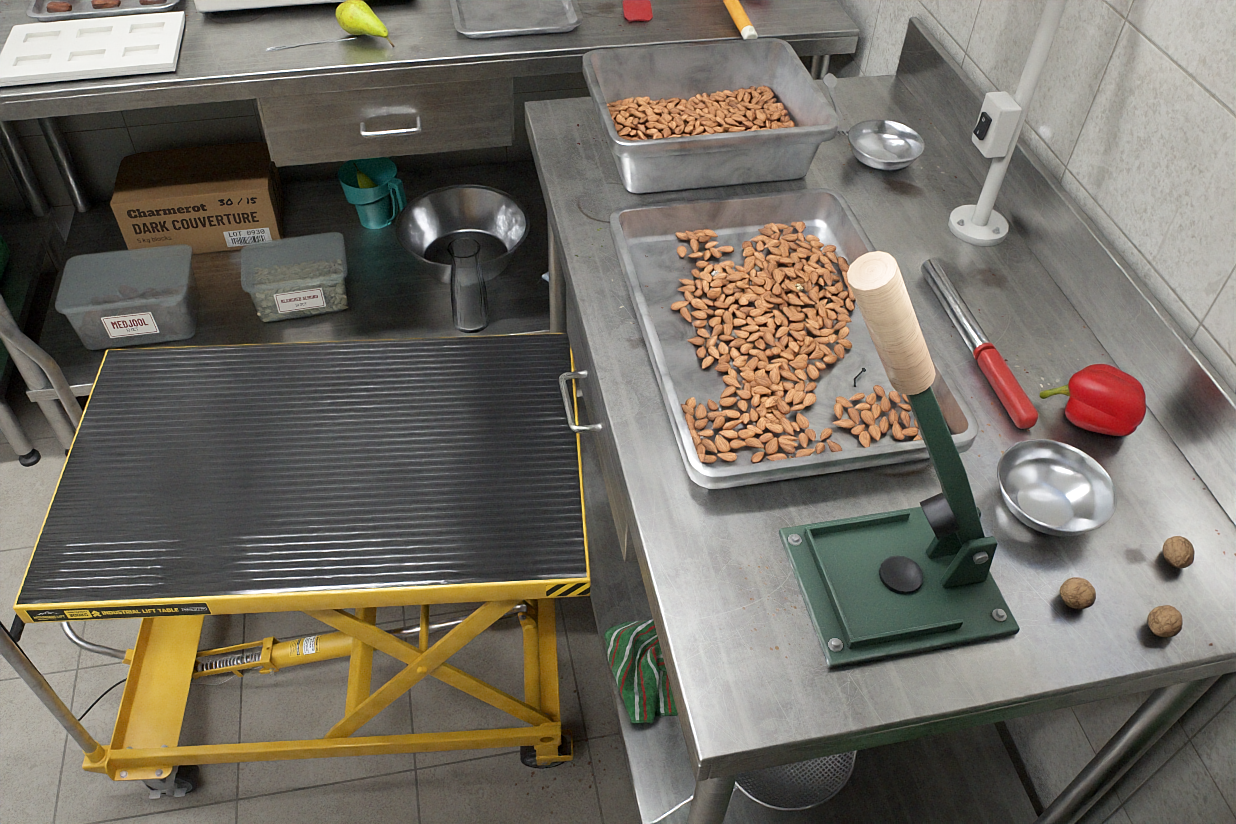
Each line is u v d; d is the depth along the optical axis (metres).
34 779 1.692
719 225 1.344
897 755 1.548
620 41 1.703
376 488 1.346
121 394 1.446
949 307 1.235
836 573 0.974
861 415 1.119
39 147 2.335
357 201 2.310
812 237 1.333
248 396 1.452
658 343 1.135
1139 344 1.154
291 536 1.290
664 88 1.526
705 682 0.903
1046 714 1.482
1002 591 0.978
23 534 2.033
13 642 1.327
